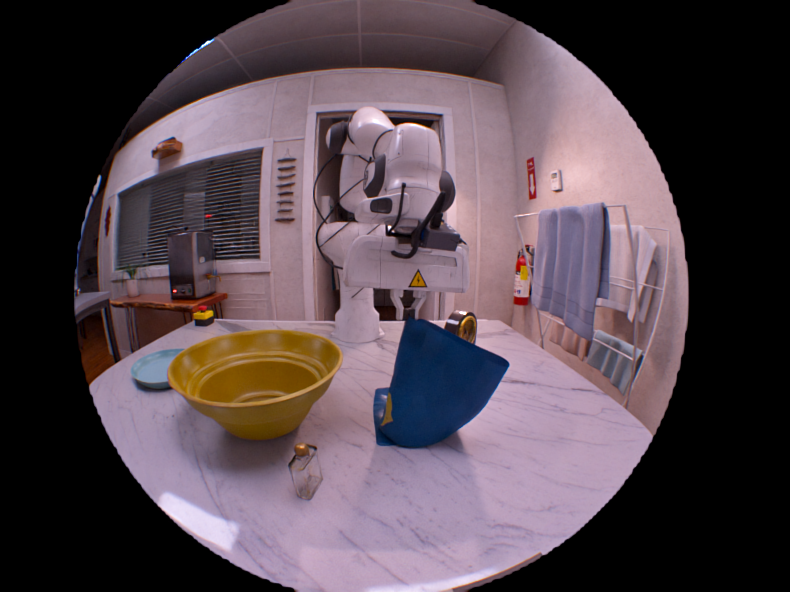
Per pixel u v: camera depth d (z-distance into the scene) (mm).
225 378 489
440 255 415
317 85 1614
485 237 1881
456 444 400
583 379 553
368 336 902
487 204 1837
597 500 176
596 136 847
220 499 241
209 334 908
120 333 1896
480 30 1285
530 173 1590
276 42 1476
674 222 427
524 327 1809
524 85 1347
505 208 1845
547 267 843
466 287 430
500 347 825
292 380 541
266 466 333
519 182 1764
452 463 355
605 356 768
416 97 1666
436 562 177
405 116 1745
